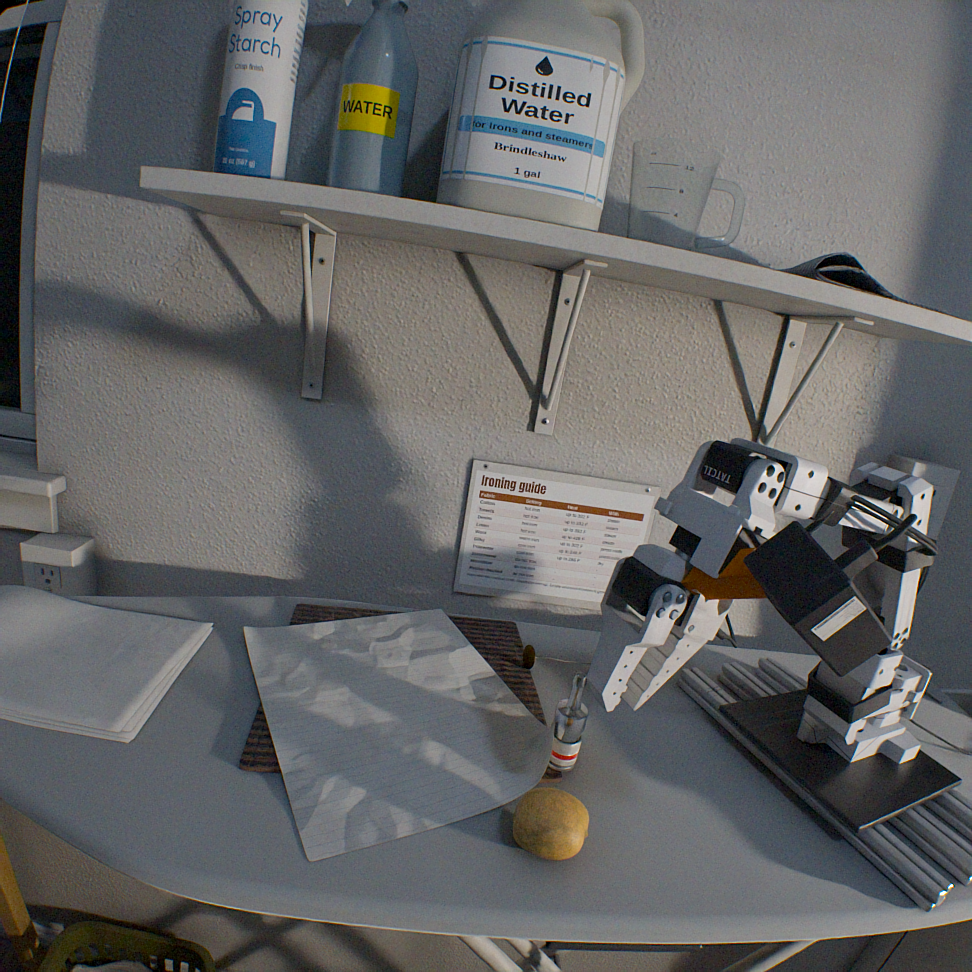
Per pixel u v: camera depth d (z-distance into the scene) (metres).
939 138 0.607
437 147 0.601
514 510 0.714
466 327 0.655
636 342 0.667
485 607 0.757
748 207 0.628
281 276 0.632
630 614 0.353
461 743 0.469
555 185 0.472
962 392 0.697
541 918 0.336
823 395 0.693
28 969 0.859
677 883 0.370
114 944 0.872
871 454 0.716
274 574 0.733
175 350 0.649
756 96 0.594
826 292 0.494
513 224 0.470
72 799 0.348
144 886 0.888
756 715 0.528
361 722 0.473
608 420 0.692
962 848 0.393
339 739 0.450
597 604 0.756
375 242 0.626
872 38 0.574
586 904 0.347
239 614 0.606
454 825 0.393
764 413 0.693
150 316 0.637
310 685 0.508
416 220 0.467
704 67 0.584
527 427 0.691
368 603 0.678
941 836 0.402
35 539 0.674
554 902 0.345
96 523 0.705
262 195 0.456
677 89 0.590
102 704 0.432
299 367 0.661
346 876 0.340
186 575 0.729
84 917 0.913
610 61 0.451
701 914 0.348
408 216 0.465
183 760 0.403
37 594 0.537
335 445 0.688
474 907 0.335
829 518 0.344
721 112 0.598
